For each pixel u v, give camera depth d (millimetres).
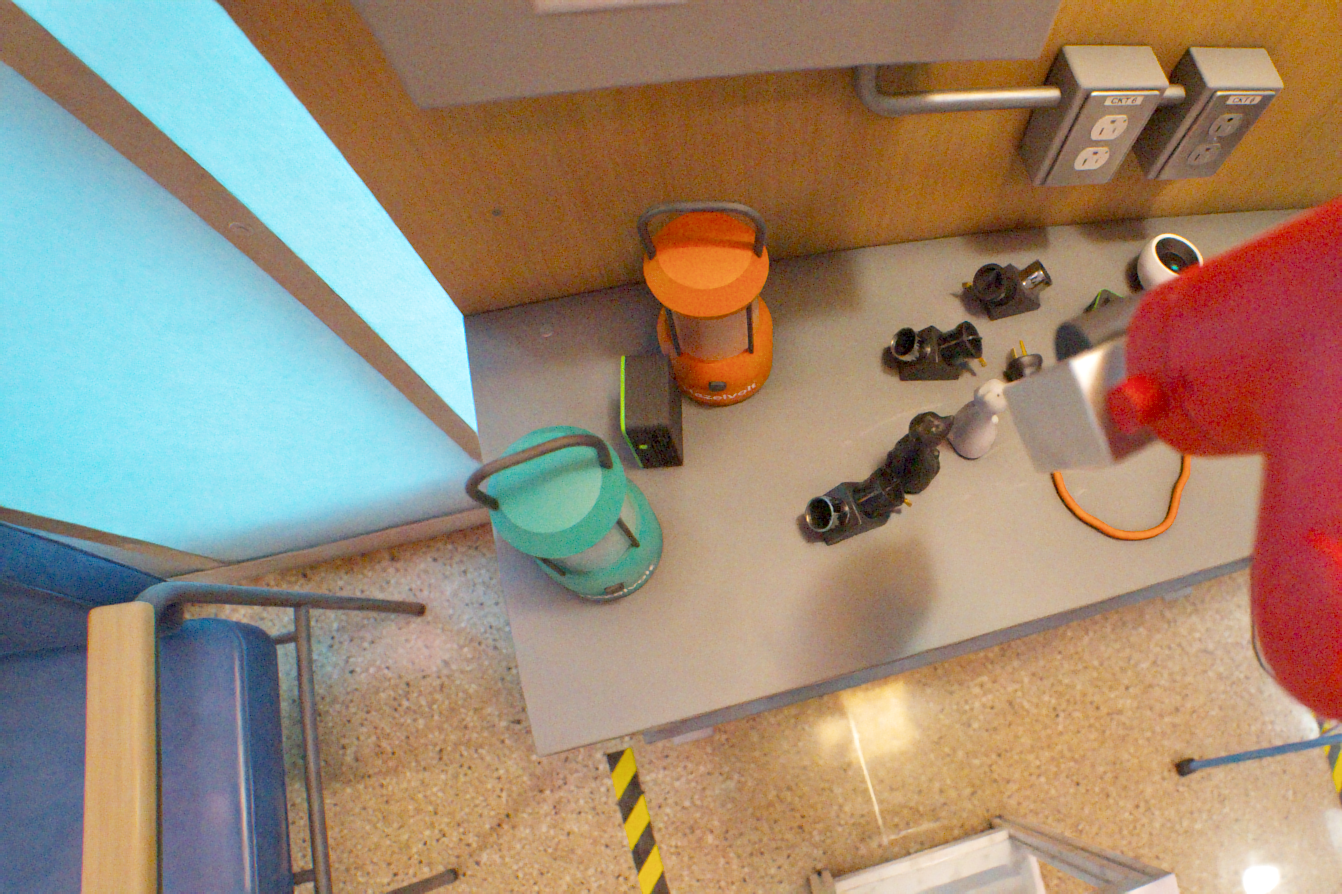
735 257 522
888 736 1448
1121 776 1531
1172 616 1641
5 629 679
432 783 1242
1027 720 1515
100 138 472
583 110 476
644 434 574
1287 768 1620
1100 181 663
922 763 1450
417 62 301
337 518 1144
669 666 617
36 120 454
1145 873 857
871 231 729
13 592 601
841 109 553
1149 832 1516
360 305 699
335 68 391
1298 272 182
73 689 787
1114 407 259
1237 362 211
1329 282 171
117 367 674
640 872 1289
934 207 718
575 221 579
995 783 1472
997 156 665
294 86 394
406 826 1216
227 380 738
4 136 458
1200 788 1563
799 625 649
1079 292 795
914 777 1440
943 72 543
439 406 929
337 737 1221
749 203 631
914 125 594
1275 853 1567
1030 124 623
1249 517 777
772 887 1336
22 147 467
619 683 604
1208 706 1611
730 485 663
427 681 1279
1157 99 572
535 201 542
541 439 463
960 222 757
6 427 712
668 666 616
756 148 567
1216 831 1549
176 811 780
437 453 1054
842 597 663
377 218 604
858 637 658
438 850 1219
